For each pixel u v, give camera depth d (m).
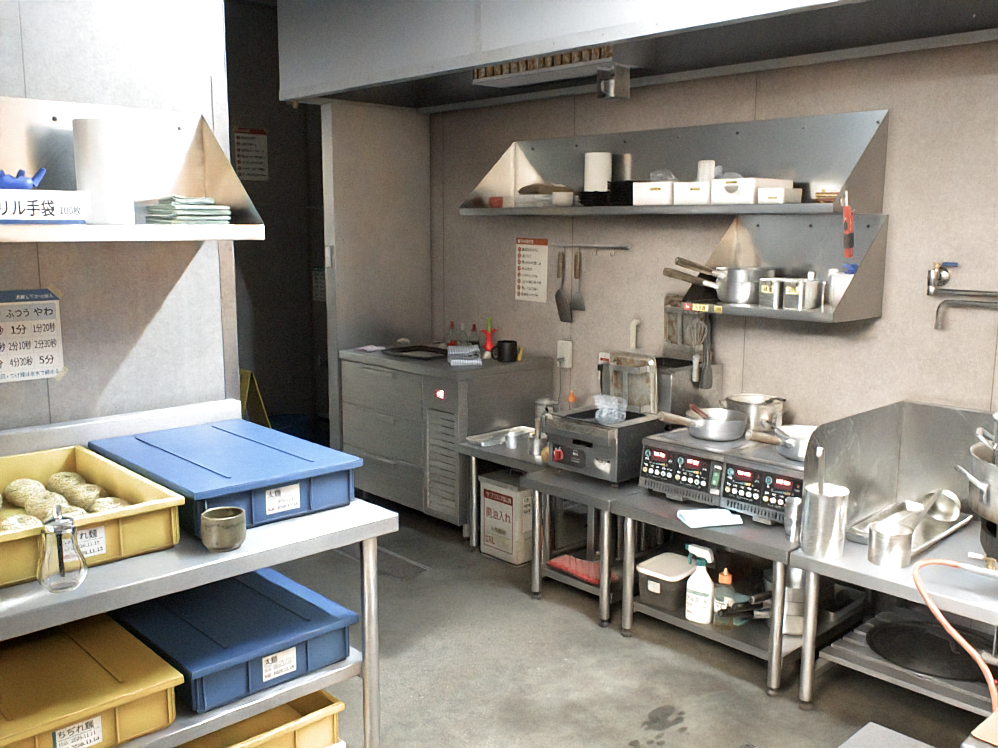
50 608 1.528
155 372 2.371
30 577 1.616
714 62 3.556
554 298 4.308
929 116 3.006
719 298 3.387
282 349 5.735
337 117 4.434
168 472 1.938
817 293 3.139
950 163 2.974
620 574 3.486
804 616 2.715
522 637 3.223
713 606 3.066
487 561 3.946
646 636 3.235
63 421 2.229
